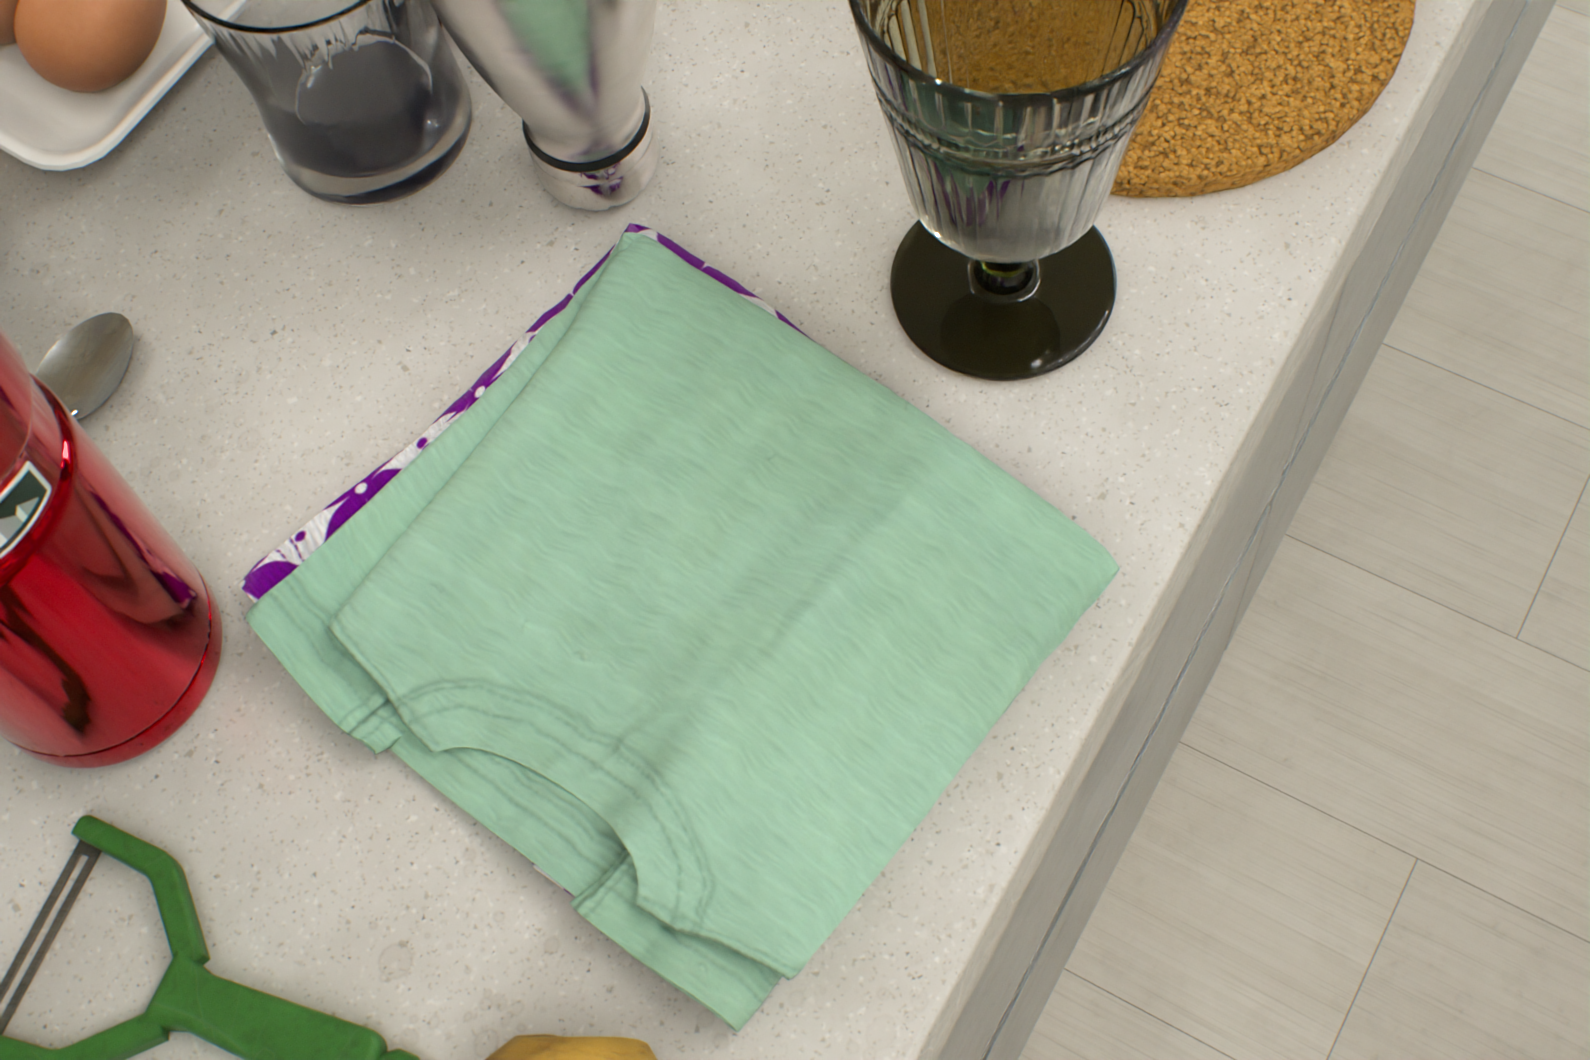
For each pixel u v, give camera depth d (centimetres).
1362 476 154.4
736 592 57.7
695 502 59.0
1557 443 154.3
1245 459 63.8
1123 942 140.4
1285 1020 137.2
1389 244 108.3
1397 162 66.7
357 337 64.6
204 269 66.2
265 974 55.8
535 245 65.6
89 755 57.4
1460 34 67.2
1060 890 97.7
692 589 57.9
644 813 54.3
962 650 56.4
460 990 55.2
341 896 56.6
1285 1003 137.7
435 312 64.8
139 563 53.5
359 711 57.8
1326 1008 137.4
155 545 54.9
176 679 57.1
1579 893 139.4
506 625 58.3
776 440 59.6
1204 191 64.2
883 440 58.7
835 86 67.4
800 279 64.3
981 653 56.4
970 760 56.9
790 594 56.9
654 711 56.4
